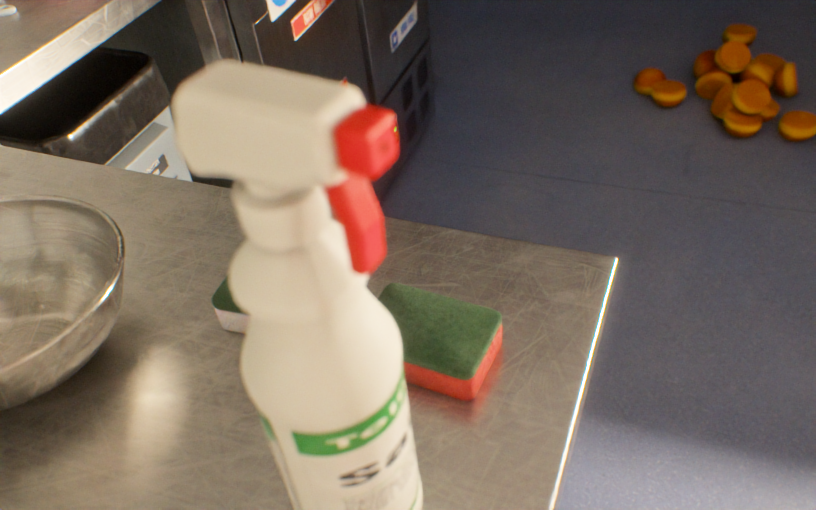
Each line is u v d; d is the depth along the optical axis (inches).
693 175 83.88
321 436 13.28
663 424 60.53
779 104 92.44
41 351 18.30
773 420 60.12
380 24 73.97
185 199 27.71
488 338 19.88
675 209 79.91
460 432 19.27
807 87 94.53
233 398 20.70
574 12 115.50
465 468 18.49
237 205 10.93
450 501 17.88
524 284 23.06
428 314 20.70
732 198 80.42
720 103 89.93
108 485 19.02
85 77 52.08
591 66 103.35
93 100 53.30
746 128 85.98
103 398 21.09
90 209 22.39
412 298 21.22
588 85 99.83
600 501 56.06
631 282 72.50
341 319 12.18
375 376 13.00
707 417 60.73
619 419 61.17
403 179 87.97
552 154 89.17
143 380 21.45
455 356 19.51
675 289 71.36
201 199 27.64
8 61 35.63
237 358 21.77
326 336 12.19
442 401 20.04
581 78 101.29
